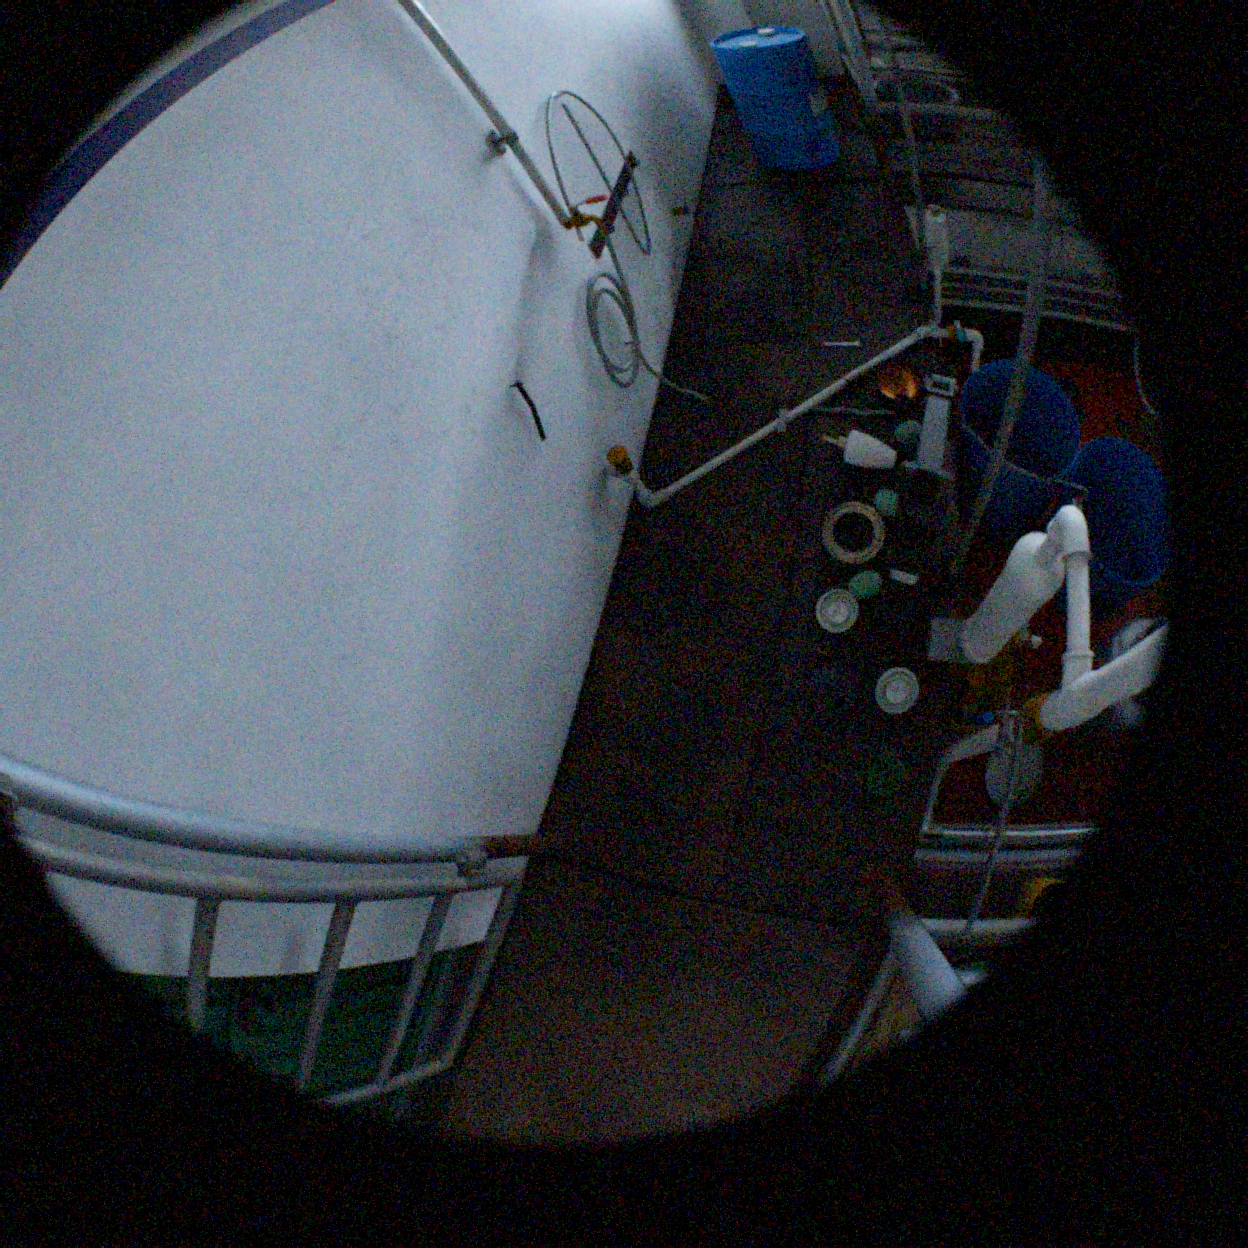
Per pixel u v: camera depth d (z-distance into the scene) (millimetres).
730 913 910
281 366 608
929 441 762
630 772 1157
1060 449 1299
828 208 1627
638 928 974
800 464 1284
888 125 1673
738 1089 654
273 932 577
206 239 481
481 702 995
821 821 935
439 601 889
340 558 716
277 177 539
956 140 1210
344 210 643
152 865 360
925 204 1444
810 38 1884
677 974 883
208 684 544
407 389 795
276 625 631
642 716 1204
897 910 561
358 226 670
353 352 702
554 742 1231
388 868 791
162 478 489
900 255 1397
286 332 606
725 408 1452
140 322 435
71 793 319
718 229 1790
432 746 886
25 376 326
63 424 376
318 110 557
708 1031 777
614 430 1376
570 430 1198
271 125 504
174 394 489
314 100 546
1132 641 823
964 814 1262
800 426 1325
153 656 483
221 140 452
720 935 894
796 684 1093
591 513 1302
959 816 1269
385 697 795
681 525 1367
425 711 870
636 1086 749
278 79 484
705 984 845
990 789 1215
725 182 1910
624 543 1440
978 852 870
